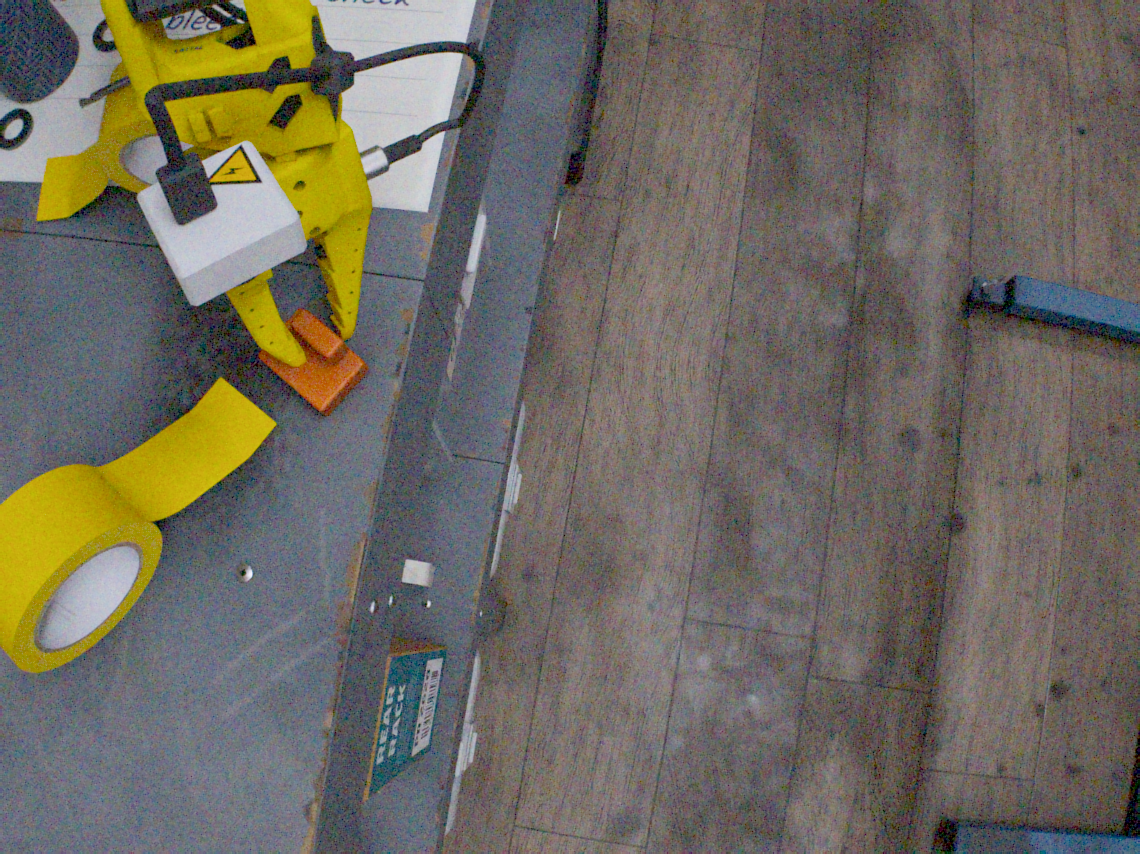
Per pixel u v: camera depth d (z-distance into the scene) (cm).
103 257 39.5
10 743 35.4
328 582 36.7
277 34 25.9
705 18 148.2
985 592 130.0
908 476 133.4
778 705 127.4
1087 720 126.2
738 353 137.0
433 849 76.9
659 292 138.9
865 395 135.7
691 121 144.4
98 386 38.3
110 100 33.2
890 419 135.0
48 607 34.1
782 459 134.0
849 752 126.0
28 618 29.4
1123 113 145.3
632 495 133.2
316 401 36.9
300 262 39.3
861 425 134.9
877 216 141.2
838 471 133.6
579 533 132.2
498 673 128.6
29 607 29.0
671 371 136.6
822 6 148.8
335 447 37.8
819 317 138.0
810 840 123.7
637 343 137.4
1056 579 130.2
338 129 29.1
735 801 124.9
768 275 139.3
